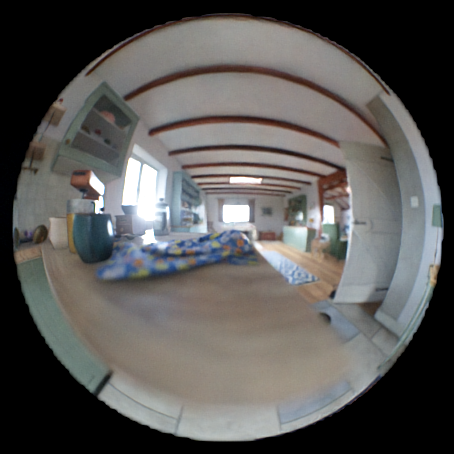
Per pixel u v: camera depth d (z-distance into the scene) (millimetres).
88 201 257
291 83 399
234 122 1050
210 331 51
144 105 591
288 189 4117
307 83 303
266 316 63
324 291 1046
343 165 1508
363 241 630
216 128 1251
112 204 769
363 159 518
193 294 91
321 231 2674
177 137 1358
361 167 560
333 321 549
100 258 110
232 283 114
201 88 571
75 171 165
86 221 77
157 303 70
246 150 1706
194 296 88
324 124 774
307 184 2999
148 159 1327
